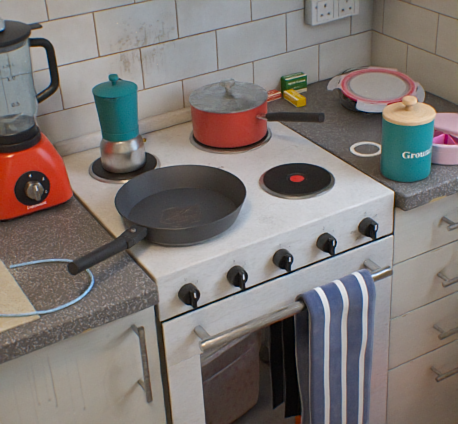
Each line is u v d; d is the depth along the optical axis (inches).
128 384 64.47
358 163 75.12
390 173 71.91
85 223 68.54
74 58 76.49
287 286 68.27
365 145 78.08
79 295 60.11
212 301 65.85
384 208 70.60
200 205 68.93
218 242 64.98
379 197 69.81
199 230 63.28
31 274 62.68
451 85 84.43
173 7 79.37
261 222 67.20
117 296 59.76
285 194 70.37
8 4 71.67
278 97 88.17
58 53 75.55
